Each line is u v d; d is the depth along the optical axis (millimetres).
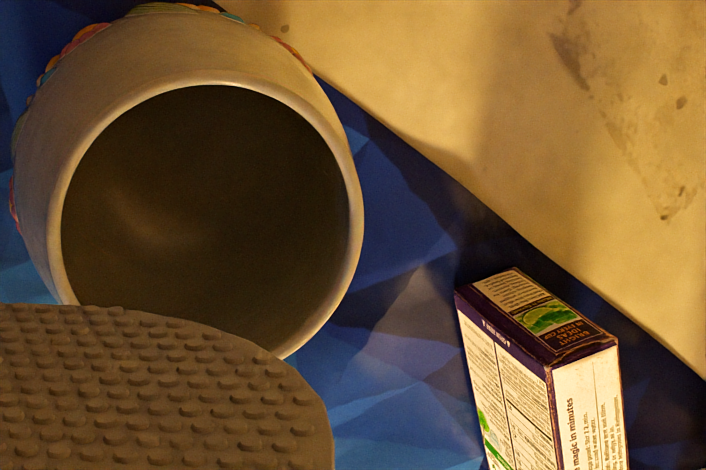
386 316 350
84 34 251
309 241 281
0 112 296
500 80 344
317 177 287
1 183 302
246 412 124
